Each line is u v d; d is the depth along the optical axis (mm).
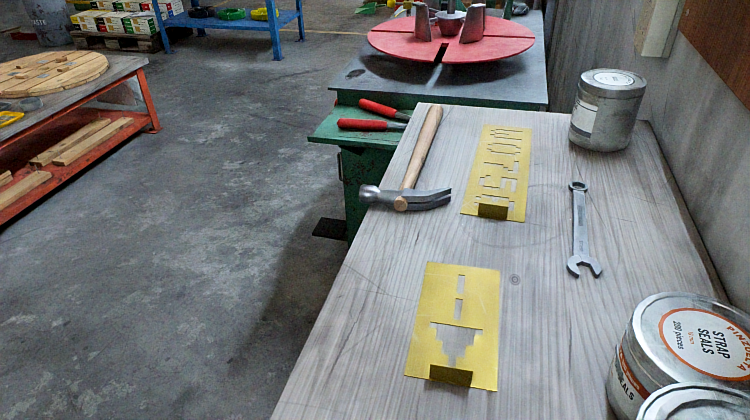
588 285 561
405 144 854
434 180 755
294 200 2217
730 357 370
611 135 792
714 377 357
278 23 3794
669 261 590
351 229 1617
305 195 2249
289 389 460
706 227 619
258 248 1944
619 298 543
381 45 1391
